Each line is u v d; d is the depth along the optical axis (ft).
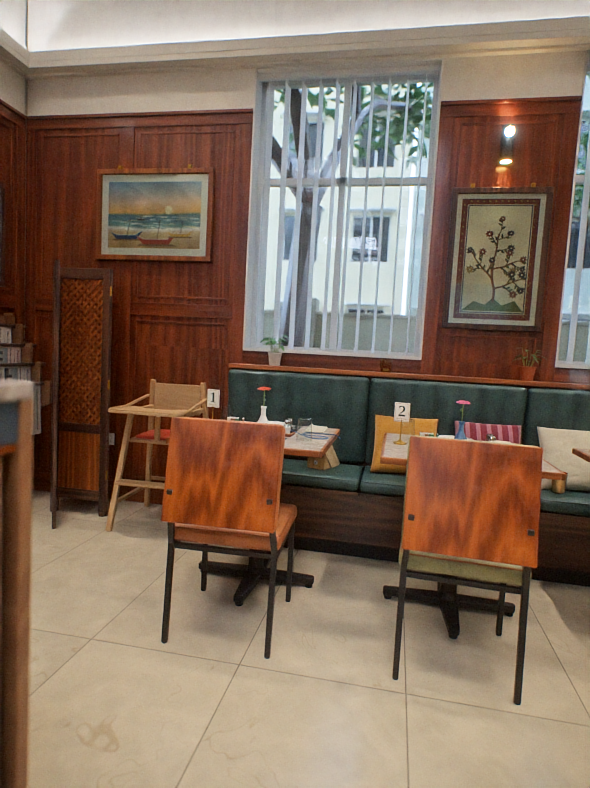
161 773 4.575
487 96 10.288
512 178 10.303
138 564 8.873
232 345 11.643
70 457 11.262
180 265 11.776
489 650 6.814
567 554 8.848
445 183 10.521
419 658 6.542
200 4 11.259
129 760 4.699
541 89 10.094
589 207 51.846
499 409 10.149
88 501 12.217
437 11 10.352
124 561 8.965
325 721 5.330
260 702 5.563
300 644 6.707
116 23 11.656
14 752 2.927
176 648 6.470
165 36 11.460
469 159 10.431
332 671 6.174
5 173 11.745
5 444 2.684
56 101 12.074
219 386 11.808
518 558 5.507
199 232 11.549
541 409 9.973
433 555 6.039
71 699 5.454
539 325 10.284
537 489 5.537
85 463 11.202
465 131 10.407
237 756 4.811
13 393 2.687
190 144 11.524
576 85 9.972
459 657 6.614
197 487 6.248
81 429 11.139
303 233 19.053
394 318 23.430
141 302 11.994
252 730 5.148
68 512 11.360
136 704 5.430
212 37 11.261
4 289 11.933
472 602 7.786
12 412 2.717
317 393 10.781
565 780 4.748
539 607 8.105
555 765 4.918
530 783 4.691
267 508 6.098
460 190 10.383
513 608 7.720
